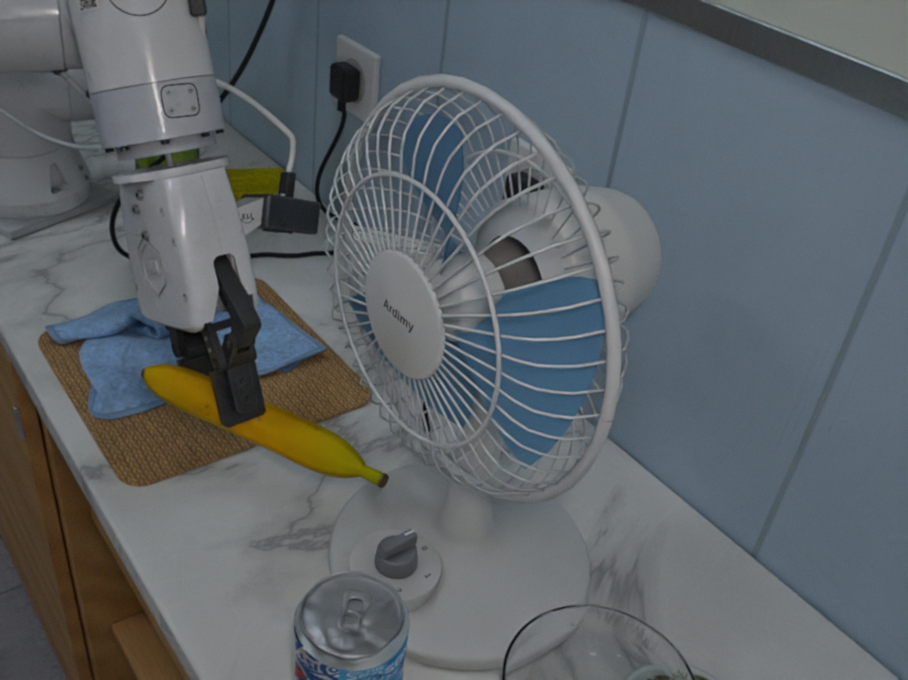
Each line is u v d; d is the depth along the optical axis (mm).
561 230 562
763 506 763
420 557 695
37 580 1311
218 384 605
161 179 556
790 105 641
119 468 779
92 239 1082
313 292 1042
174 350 651
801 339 688
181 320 583
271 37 1221
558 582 710
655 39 719
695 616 724
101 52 541
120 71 542
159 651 1173
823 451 700
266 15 901
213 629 664
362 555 691
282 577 710
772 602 744
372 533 710
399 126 1038
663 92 728
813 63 613
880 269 621
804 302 677
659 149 748
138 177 562
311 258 1102
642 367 834
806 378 694
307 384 901
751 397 742
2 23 596
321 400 884
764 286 702
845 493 694
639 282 597
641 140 760
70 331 902
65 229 1094
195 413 625
